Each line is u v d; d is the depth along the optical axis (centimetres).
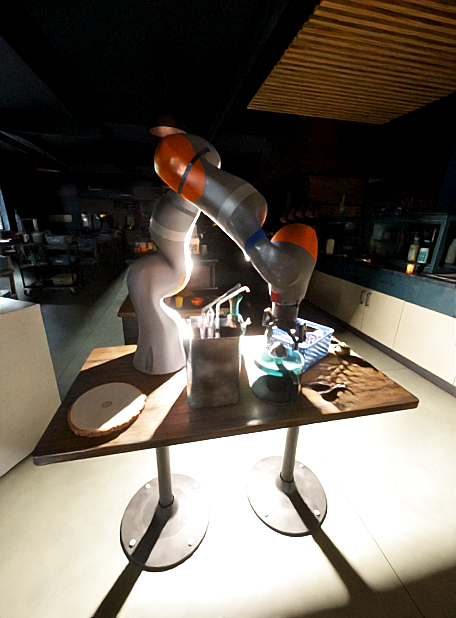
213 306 244.5
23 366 140.3
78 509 123.5
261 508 124.2
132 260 275.9
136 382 94.9
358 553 109.7
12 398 137.1
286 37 264.5
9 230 797.3
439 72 252.1
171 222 78.7
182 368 104.6
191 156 63.7
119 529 116.0
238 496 131.2
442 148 458.4
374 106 325.9
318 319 374.6
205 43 276.6
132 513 120.6
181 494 128.2
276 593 97.3
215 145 562.5
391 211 569.6
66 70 265.3
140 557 105.3
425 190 492.4
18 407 140.7
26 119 483.2
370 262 300.5
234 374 80.0
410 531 118.1
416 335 234.1
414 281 233.2
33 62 308.6
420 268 251.3
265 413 81.2
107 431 71.5
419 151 500.2
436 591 98.9
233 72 329.4
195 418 78.4
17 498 127.7
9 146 711.8
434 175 474.4
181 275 96.4
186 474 141.8
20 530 114.7
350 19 188.1
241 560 106.5
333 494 133.3
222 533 115.5
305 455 155.3
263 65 313.0
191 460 150.2
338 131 384.7
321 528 118.4
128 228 1046.9
